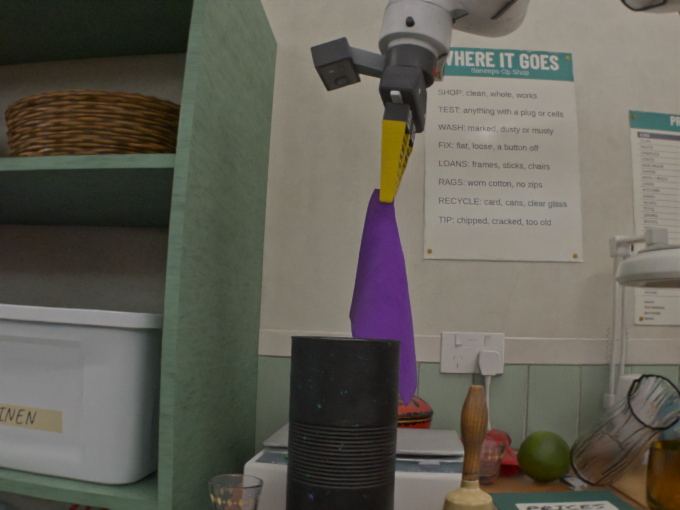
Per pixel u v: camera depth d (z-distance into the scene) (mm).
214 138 778
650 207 1089
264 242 1133
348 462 499
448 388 1074
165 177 737
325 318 1109
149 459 744
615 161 1106
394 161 680
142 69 1185
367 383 510
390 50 709
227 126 839
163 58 1184
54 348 705
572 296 1082
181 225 671
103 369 693
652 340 1055
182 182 677
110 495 647
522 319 1084
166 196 852
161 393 650
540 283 1089
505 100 1133
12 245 1160
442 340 1080
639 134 1107
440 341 1083
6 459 697
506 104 1132
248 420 1028
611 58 1131
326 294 1114
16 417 703
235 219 908
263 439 1086
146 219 1055
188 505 692
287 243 1130
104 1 964
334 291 1114
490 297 1093
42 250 1153
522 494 678
